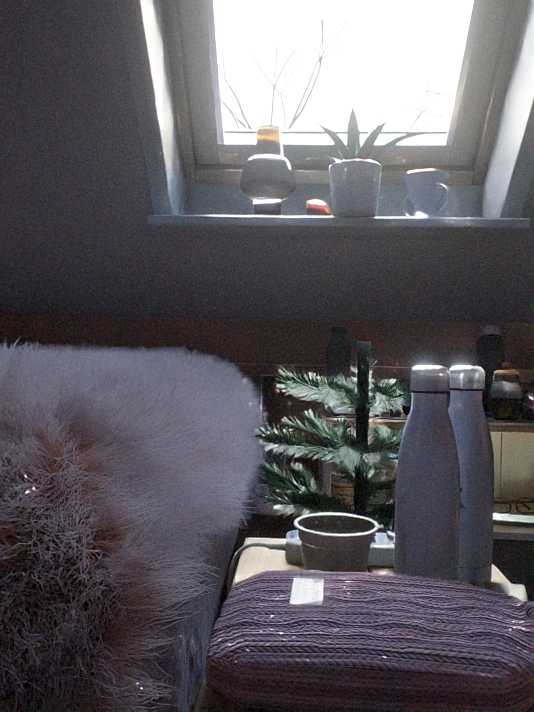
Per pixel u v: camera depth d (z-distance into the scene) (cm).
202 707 51.6
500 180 157.9
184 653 61.9
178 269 176.6
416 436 72.4
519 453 182.1
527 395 160.9
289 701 47.7
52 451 44.9
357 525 78.2
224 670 49.1
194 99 162.7
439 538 71.1
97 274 179.4
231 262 173.8
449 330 184.8
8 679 36.3
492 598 58.9
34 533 39.0
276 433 124.6
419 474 71.5
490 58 151.6
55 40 134.2
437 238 163.1
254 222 152.5
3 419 44.3
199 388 93.0
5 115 146.8
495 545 182.5
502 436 182.4
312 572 65.3
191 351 188.9
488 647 49.3
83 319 190.7
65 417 47.6
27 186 160.1
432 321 185.4
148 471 50.6
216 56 154.9
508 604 57.0
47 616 36.9
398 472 73.9
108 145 150.8
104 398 55.4
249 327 188.0
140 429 52.3
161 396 63.5
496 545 182.5
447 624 52.1
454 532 72.0
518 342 183.7
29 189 160.7
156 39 140.4
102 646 38.6
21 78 140.4
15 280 182.7
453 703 46.4
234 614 54.7
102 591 39.0
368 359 120.4
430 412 72.5
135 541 39.7
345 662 47.9
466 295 177.7
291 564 87.0
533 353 183.5
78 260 176.2
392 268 172.4
